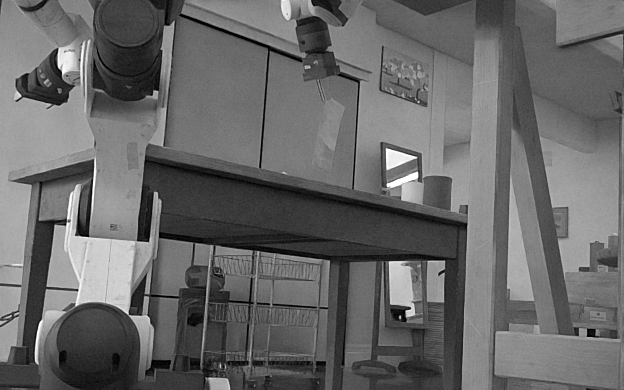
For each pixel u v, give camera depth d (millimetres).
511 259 8665
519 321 3766
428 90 6169
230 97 4736
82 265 1573
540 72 6653
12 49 3792
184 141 4487
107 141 1568
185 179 1942
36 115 3856
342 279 3162
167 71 1498
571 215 8164
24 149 3804
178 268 4409
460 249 2695
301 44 1971
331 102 2036
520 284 8529
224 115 4696
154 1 1430
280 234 2397
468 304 930
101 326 1145
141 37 1322
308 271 5137
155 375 1650
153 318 4279
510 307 3877
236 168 1982
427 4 978
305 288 5110
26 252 2310
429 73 6190
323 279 5227
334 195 2222
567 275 4353
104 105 1582
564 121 7627
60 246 3902
